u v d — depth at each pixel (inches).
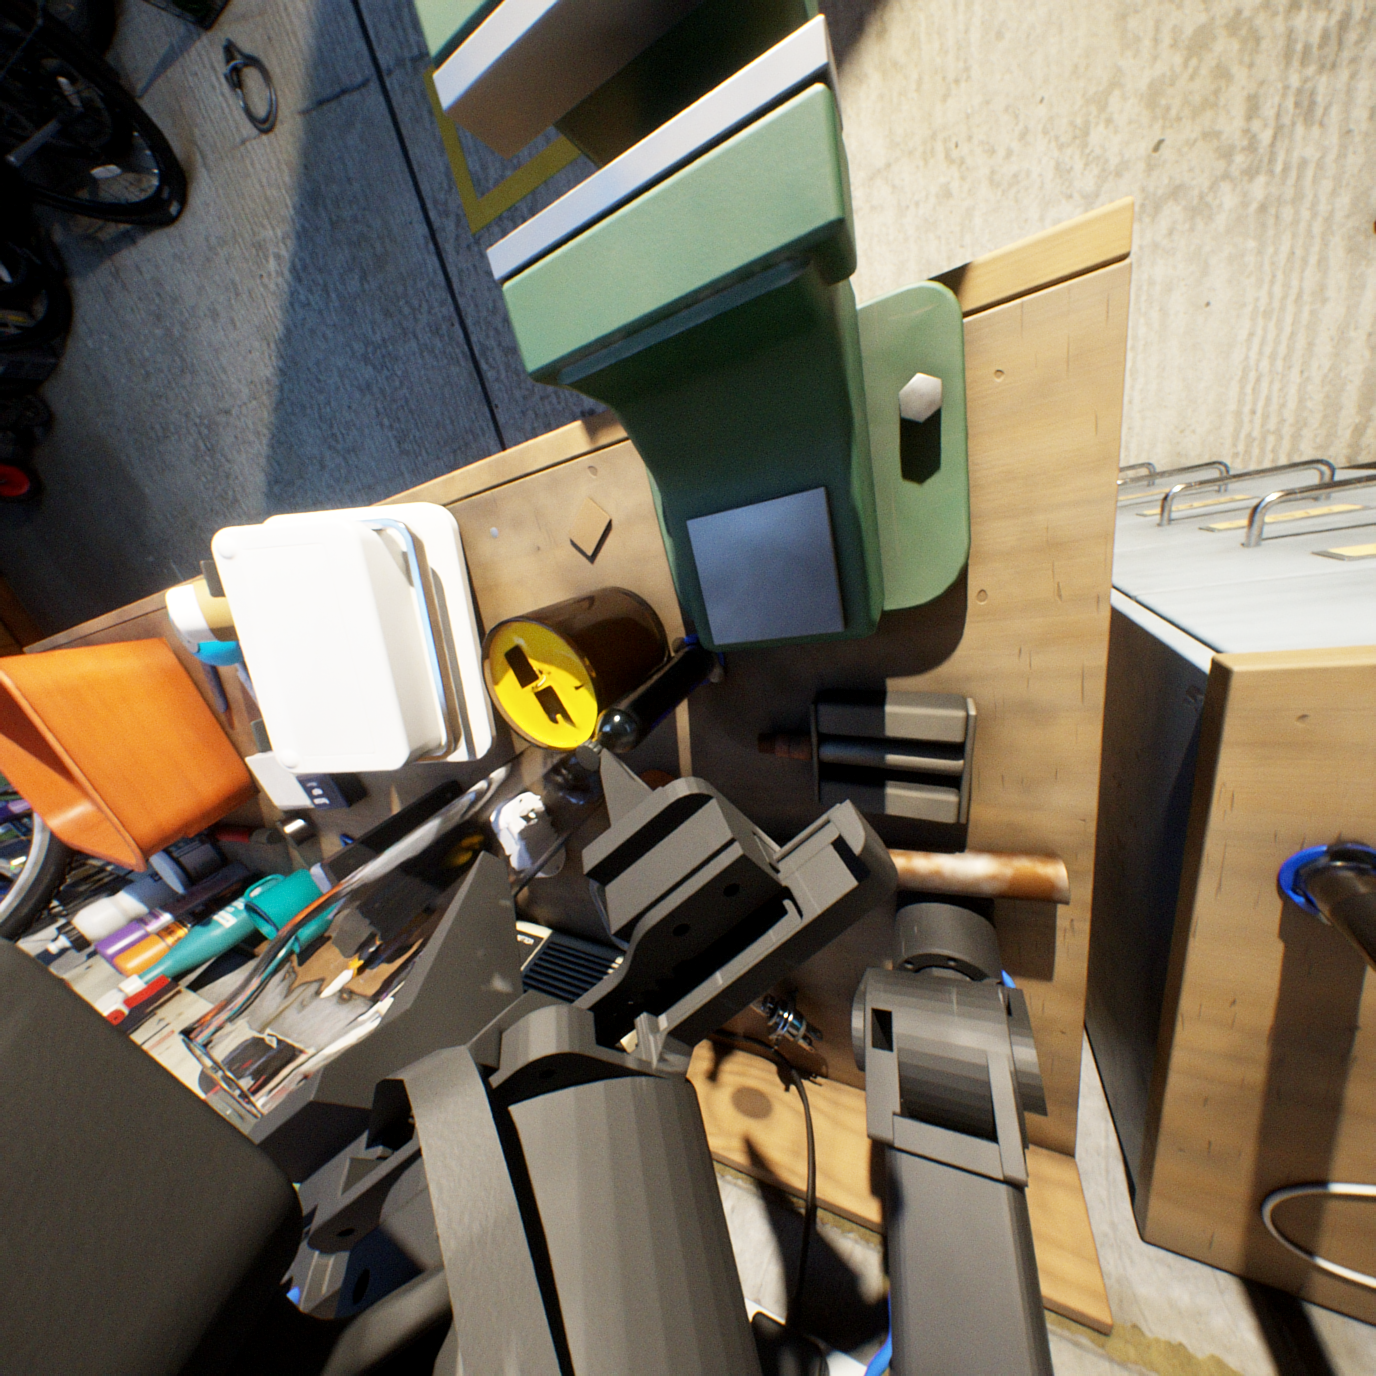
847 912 3.40
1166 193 28.17
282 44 45.74
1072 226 7.01
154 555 97.78
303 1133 3.90
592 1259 2.37
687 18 4.95
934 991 8.94
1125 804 12.43
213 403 71.05
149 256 64.27
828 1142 15.84
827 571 7.21
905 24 29.64
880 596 8.45
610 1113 2.93
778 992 16.81
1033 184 30.12
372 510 13.79
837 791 11.42
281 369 62.70
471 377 51.77
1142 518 20.96
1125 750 12.19
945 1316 6.61
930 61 29.82
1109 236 6.91
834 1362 11.52
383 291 51.95
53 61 57.73
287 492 72.32
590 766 8.33
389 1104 3.69
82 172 55.91
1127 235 6.84
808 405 6.19
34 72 51.94
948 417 8.02
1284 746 7.49
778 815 13.64
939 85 30.06
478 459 55.69
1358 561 11.06
